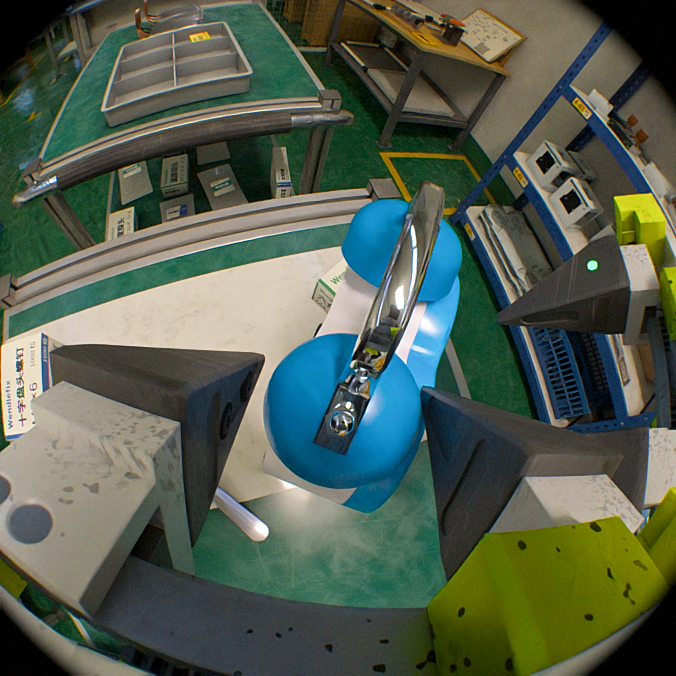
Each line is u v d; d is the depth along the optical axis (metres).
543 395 1.245
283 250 0.324
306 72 0.441
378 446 0.078
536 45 0.875
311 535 0.251
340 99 0.393
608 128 0.579
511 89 1.208
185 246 0.306
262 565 0.235
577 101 0.625
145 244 0.290
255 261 0.315
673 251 0.072
